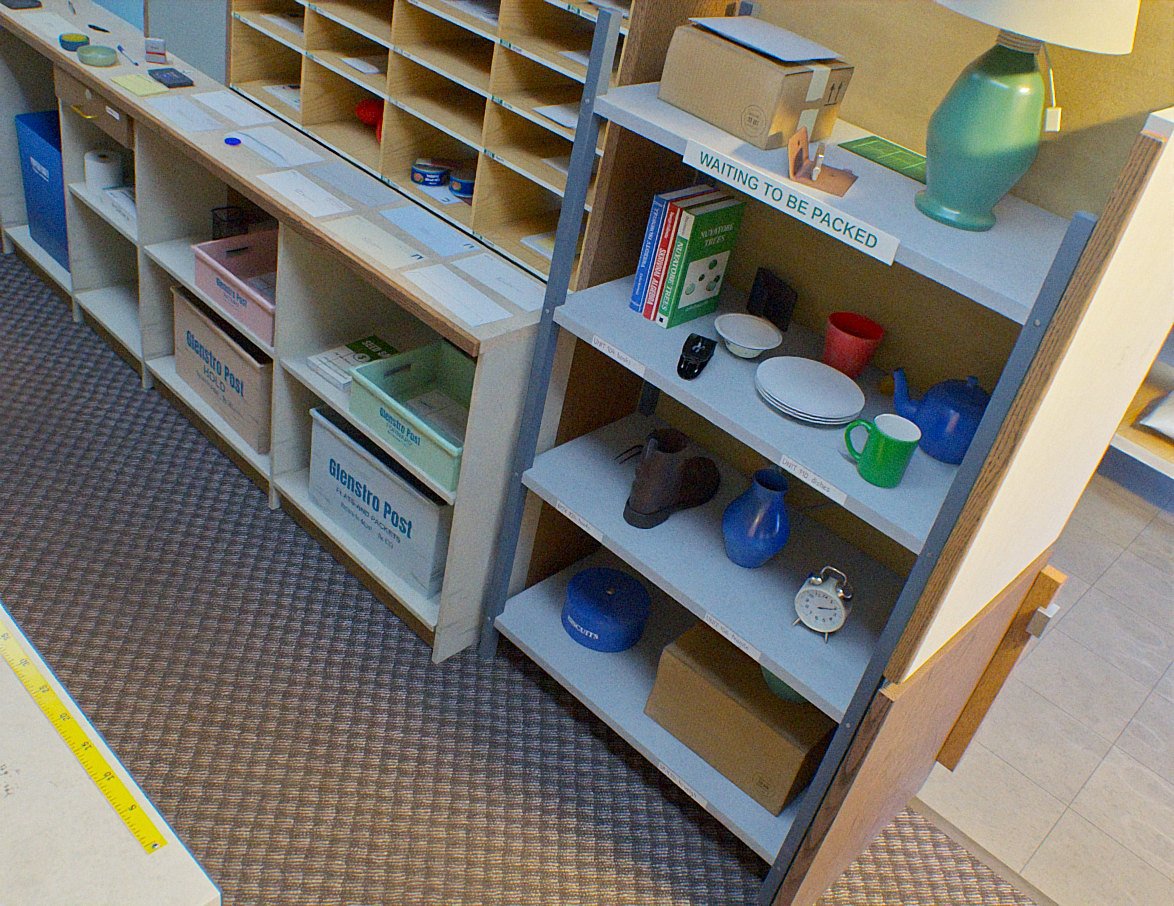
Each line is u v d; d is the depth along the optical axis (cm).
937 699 203.1
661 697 234.7
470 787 232.7
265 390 286.0
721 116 185.1
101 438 304.9
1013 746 271.9
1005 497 155.8
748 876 227.0
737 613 208.4
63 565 262.7
